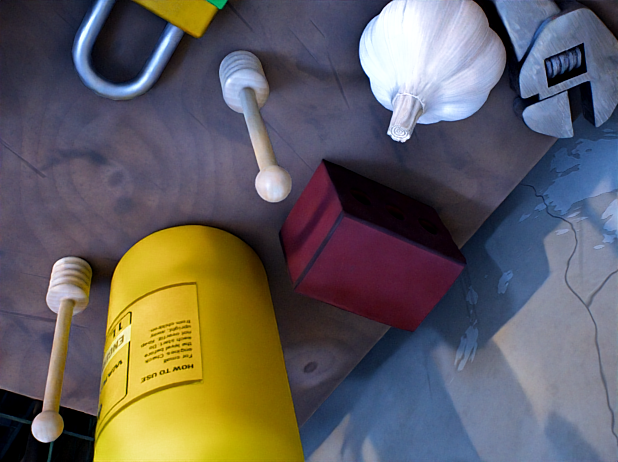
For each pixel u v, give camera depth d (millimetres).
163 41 284
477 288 416
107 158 325
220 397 255
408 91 273
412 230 330
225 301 304
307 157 343
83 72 285
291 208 359
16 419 504
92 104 308
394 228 319
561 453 323
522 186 418
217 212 352
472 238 438
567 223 376
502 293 397
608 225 352
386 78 283
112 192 336
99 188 333
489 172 367
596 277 346
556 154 404
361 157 348
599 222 358
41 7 281
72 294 334
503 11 306
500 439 356
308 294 328
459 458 375
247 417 252
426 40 267
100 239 350
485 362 387
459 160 360
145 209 344
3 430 1499
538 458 332
